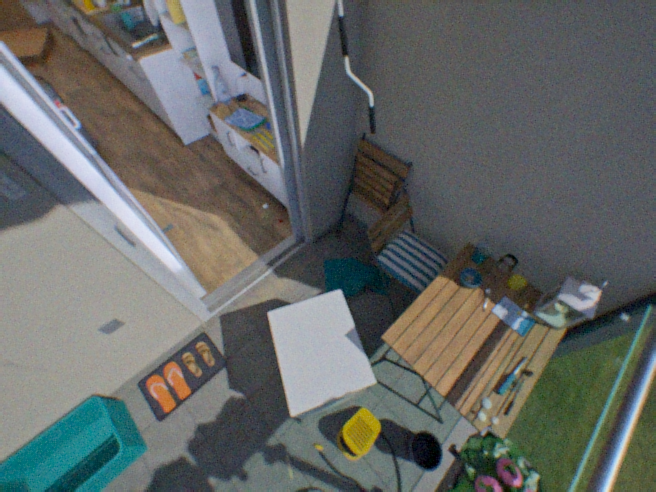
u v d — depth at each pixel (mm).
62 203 994
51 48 4287
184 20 2225
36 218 946
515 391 1229
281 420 1767
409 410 1811
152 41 2540
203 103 2825
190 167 2974
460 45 1154
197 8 2041
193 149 3129
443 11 1128
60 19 4033
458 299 1455
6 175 832
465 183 1520
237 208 2686
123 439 1693
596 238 1215
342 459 1668
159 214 2627
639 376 911
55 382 1415
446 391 1223
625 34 834
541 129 1123
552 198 1247
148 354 1795
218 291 2219
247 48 2030
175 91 2781
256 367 1930
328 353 1474
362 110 1744
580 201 1175
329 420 1772
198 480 1604
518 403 1204
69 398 1547
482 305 1440
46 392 1414
